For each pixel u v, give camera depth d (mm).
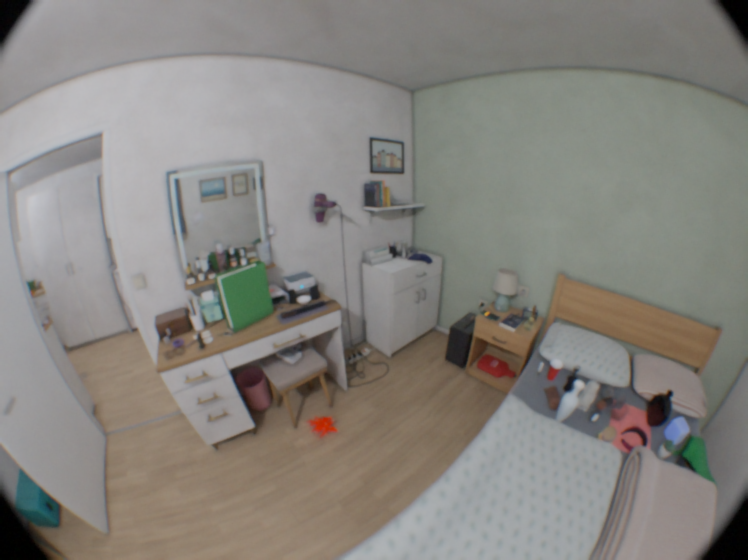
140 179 908
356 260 2100
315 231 1777
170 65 776
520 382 1146
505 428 729
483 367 1794
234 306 1161
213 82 1002
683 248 699
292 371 1346
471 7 680
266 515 790
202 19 567
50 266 1200
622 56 550
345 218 1921
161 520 515
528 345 1396
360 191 1948
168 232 1104
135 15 297
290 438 1321
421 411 1554
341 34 1008
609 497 337
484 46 1033
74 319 1532
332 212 1830
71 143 518
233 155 1250
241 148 1269
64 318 1405
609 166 1017
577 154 1167
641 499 218
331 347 1725
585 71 883
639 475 311
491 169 1700
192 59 849
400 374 1933
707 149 377
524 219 1606
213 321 1276
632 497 264
